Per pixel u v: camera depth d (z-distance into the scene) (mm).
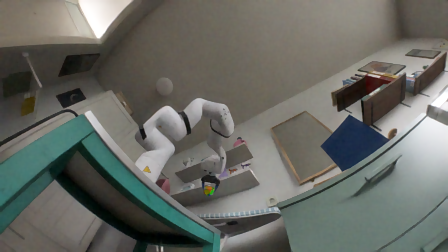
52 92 1018
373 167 283
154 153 426
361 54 1466
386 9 1008
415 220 102
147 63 1721
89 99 1102
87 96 1551
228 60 1699
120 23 1200
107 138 175
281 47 1582
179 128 525
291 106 1690
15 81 399
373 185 247
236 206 936
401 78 551
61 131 108
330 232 237
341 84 1392
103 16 1343
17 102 575
